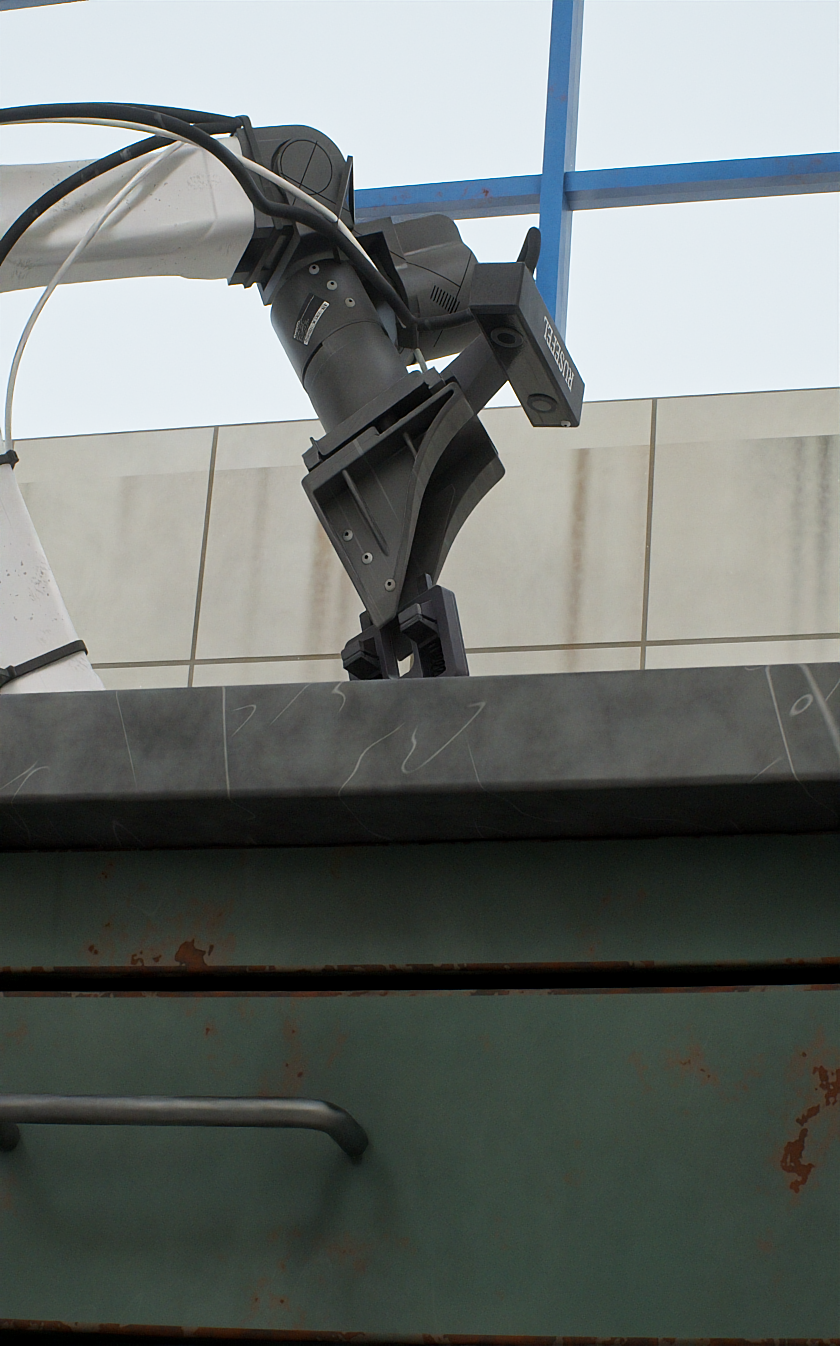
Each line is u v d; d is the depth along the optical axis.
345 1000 1.120
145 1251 1.107
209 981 1.300
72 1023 1.148
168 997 1.141
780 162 2.069
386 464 1.687
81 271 1.725
